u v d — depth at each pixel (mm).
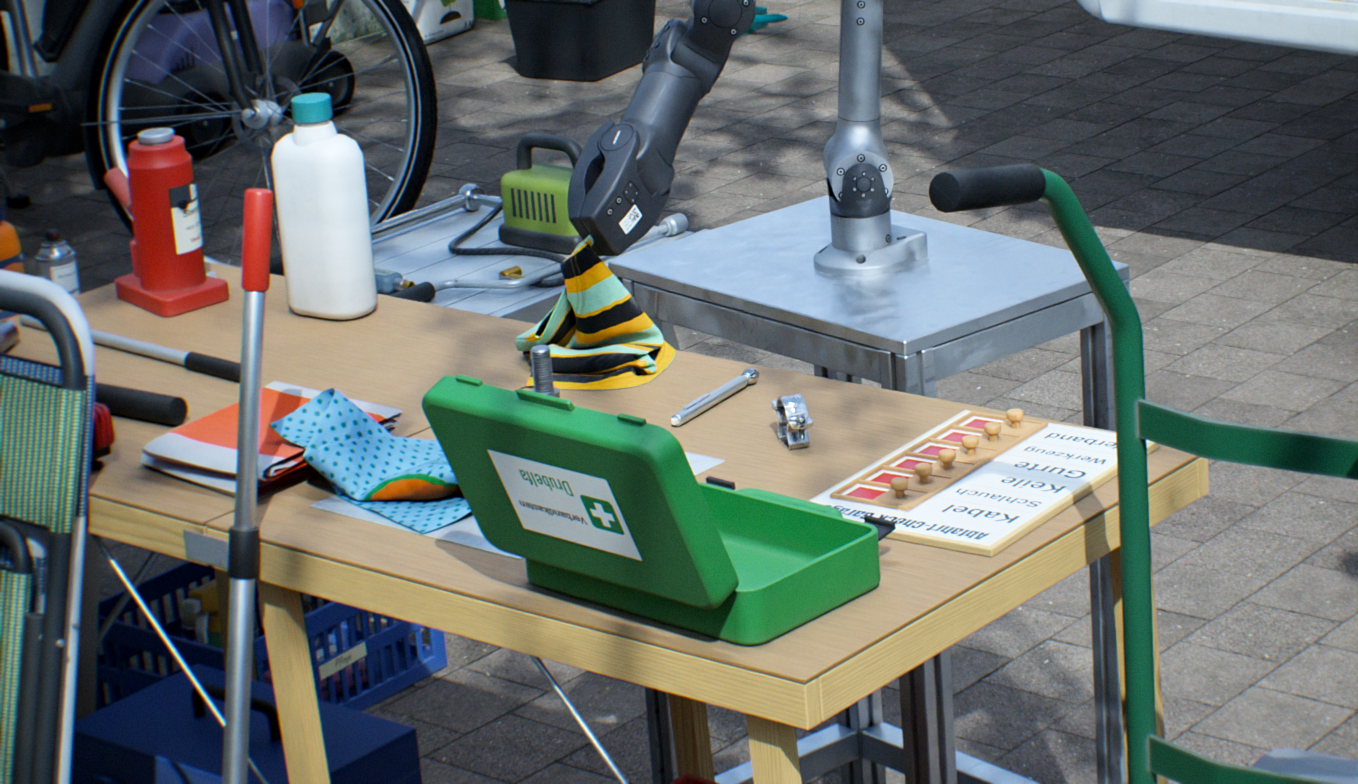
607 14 7955
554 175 4737
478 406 2636
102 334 3537
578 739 4321
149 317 3637
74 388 3042
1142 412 2684
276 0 7744
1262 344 5723
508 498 2691
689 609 2672
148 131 3638
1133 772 2783
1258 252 6257
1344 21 5648
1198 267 6188
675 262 3597
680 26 3446
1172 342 5768
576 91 7893
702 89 3451
